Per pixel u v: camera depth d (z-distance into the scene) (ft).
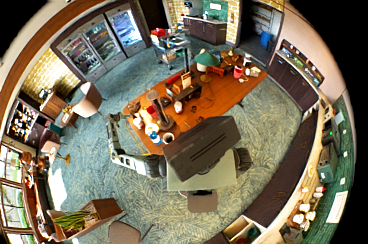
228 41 8.388
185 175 0.831
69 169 7.492
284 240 1.516
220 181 1.402
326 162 1.240
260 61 7.412
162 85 4.123
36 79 5.540
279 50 4.024
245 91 3.445
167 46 6.873
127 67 9.804
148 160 1.780
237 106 6.447
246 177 5.197
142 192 5.991
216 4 4.639
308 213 1.241
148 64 9.252
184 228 5.035
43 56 4.383
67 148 8.224
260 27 7.315
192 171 0.833
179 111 3.461
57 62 6.515
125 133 7.285
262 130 5.692
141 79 8.659
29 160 5.751
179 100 3.411
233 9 4.117
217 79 3.796
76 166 7.399
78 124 8.730
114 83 9.303
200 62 2.930
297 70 3.342
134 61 9.963
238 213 4.721
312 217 0.974
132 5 4.863
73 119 8.212
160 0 6.689
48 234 4.421
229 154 1.480
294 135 5.002
